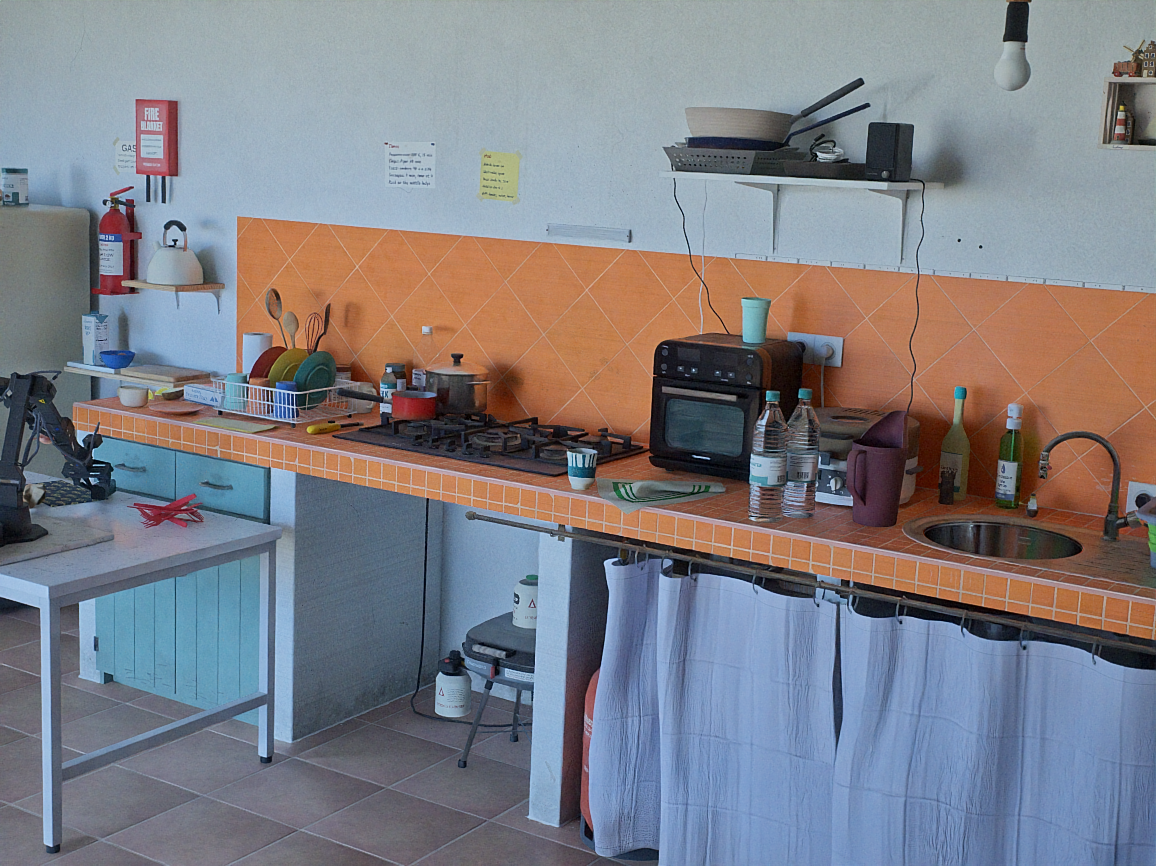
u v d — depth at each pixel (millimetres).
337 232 5482
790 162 4159
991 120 4226
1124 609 3452
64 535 4379
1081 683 3506
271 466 4773
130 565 4172
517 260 5091
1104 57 4051
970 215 4288
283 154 5584
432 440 4656
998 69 2669
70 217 6005
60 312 6024
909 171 4144
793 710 3870
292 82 5521
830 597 3844
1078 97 4098
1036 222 4195
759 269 4634
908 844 3668
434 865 4117
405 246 5329
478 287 5187
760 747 3950
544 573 4295
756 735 3955
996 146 4227
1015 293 4238
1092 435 3925
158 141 5842
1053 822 3575
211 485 4861
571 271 4986
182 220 5891
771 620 3846
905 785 3662
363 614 5103
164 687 5142
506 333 5150
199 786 4545
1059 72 4116
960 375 4347
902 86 4345
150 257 6006
